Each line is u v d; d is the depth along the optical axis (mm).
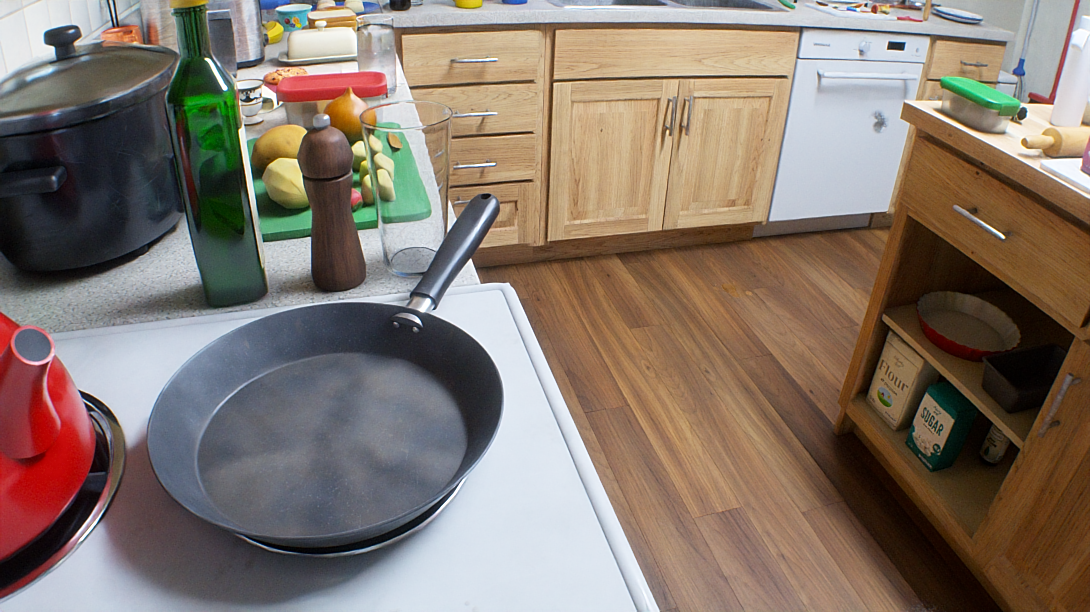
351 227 655
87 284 663
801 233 2897
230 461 454
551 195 2378
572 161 2343
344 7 1752
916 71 2530
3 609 349
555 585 403
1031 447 1170
